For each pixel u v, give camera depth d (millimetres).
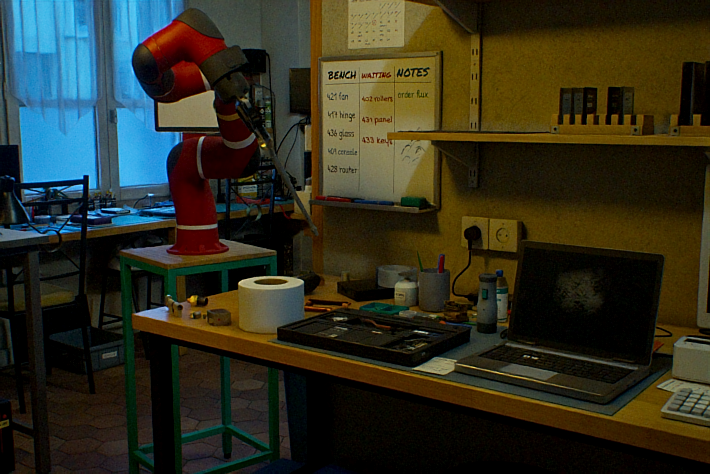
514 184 2221
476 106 2245
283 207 5116
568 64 2093
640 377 1571
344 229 2581
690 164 1948
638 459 2110
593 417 1406
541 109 2150
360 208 2535
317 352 1774
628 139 1776
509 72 2191
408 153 2393
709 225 1767
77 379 4167
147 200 5053
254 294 1913
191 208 2759
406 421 2529
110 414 3686
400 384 1638
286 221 5779
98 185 4759
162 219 4403
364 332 1831
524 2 2142
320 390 2665
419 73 2339
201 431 3128
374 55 2418
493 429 2351
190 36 1926
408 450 2538
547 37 2117
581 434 1461
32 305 2941
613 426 1387
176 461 2688
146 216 4504
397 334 1847
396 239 2470
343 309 2034
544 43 2124
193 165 2661
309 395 2664
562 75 2106
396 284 2211
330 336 1798
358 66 2460
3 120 4260
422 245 2418
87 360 3935
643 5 1968
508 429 2322
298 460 3048
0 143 4267
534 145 2174
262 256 2813
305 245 5761
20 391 3683
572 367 1602
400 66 2374
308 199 2537
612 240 2081
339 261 2608
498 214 2260
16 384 4090
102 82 4697
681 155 1958
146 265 2705
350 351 1750
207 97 2740
